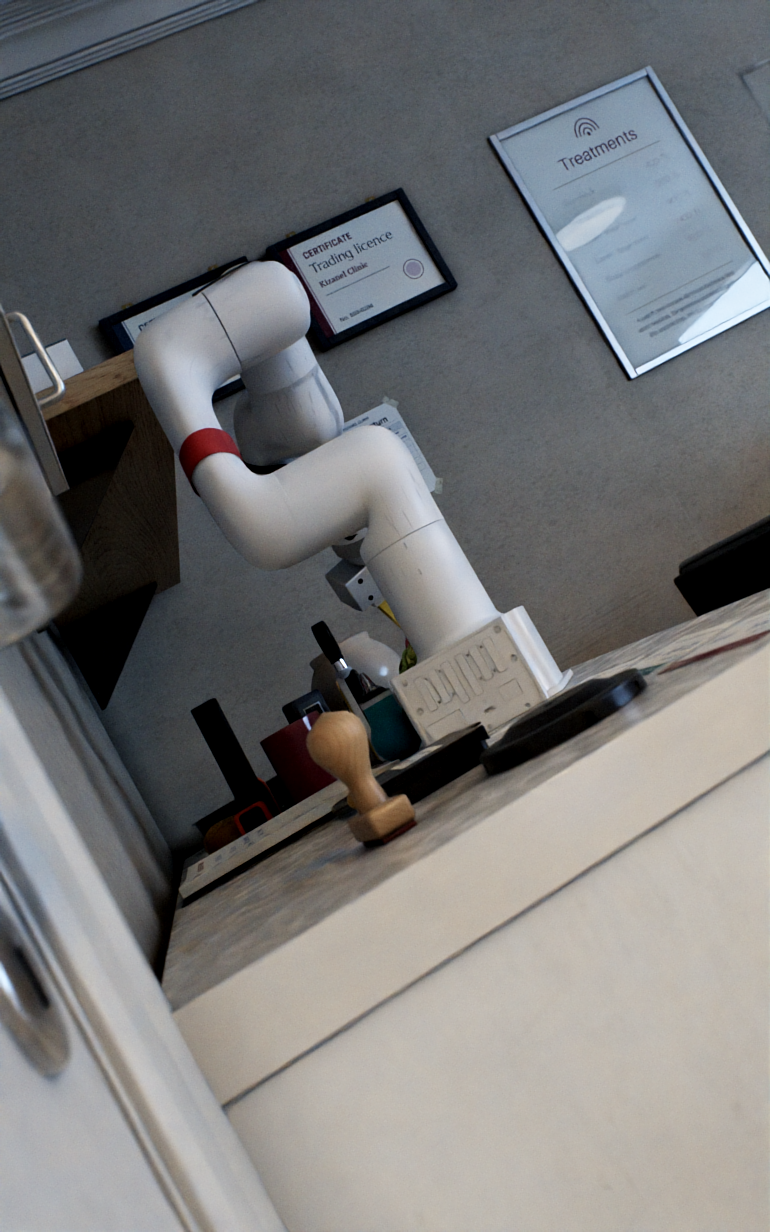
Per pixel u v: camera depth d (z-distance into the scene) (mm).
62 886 370
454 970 428
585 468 2338
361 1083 415
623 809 447
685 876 451
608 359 2391
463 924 428
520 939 434
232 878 890
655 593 2318
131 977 391
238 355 1005
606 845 443
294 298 1001
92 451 1164
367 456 930
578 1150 425
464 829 442
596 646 2274
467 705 880
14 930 284
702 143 2527
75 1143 254
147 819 1774
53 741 823
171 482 1469
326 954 417
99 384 1076
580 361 2378
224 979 413
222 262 2273
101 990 343
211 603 2150
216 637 2140
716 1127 435
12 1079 232
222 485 931
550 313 2385
